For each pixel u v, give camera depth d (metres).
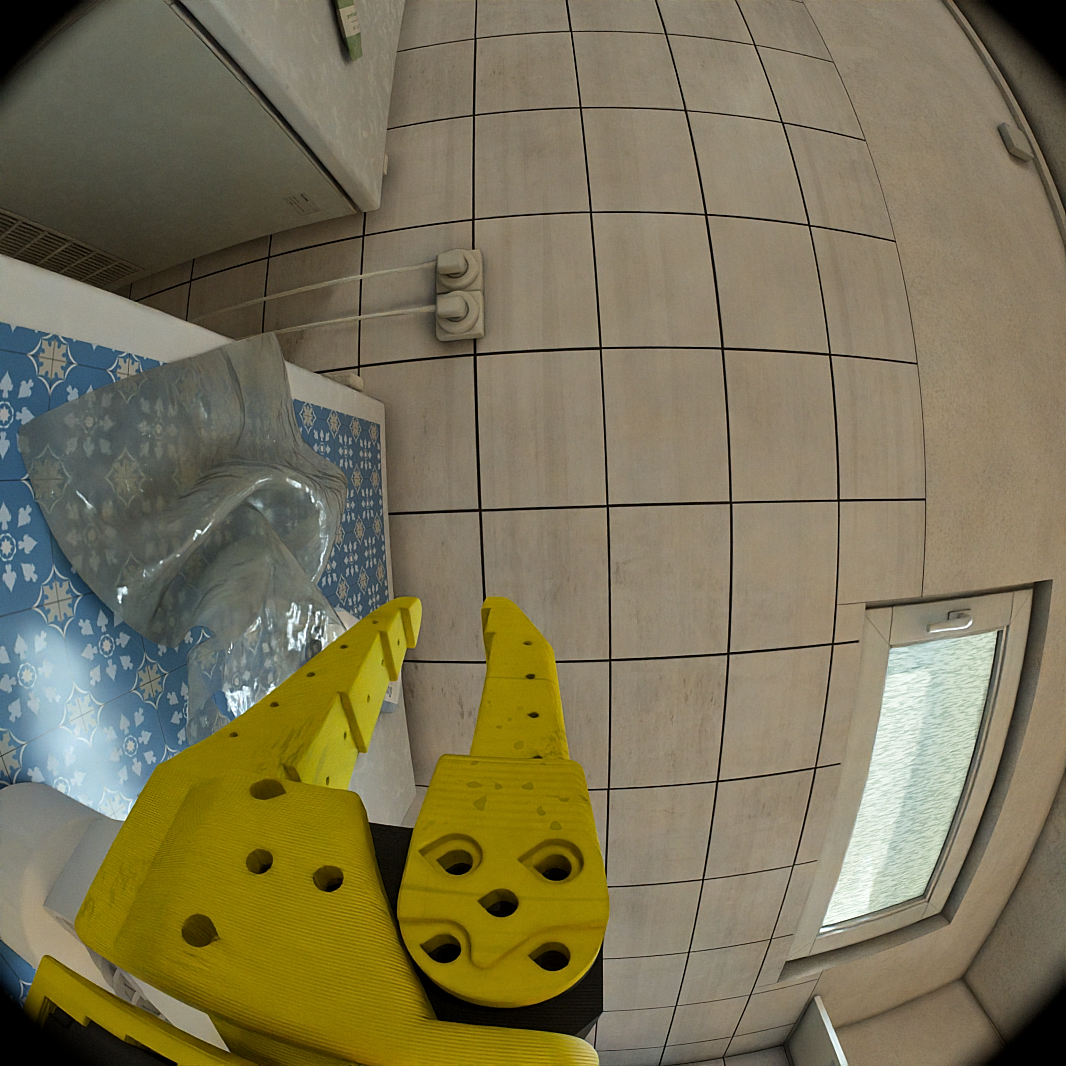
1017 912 0.764
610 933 0.894
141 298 0.847
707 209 0.760
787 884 0.859
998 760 0.851
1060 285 0.691
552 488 0.822
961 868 0.899
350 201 0.721
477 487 0.831
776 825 0.847
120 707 0.250
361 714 0.092
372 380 0.827
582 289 0.790
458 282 0.758
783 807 0.842
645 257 0.777
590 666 0.843
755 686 0.826
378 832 0.054
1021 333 0.723
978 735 0.875
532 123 0.764
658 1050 0.935
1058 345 0.711
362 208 0.735
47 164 0.343
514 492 0.827
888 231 0.731
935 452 0.770
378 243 0.805
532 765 0.059
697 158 0.750
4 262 0.144
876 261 0.740
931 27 0.625
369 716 0.096
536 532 0.830
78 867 0.093
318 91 0.470
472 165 0.781
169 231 0.654
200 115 0.401
